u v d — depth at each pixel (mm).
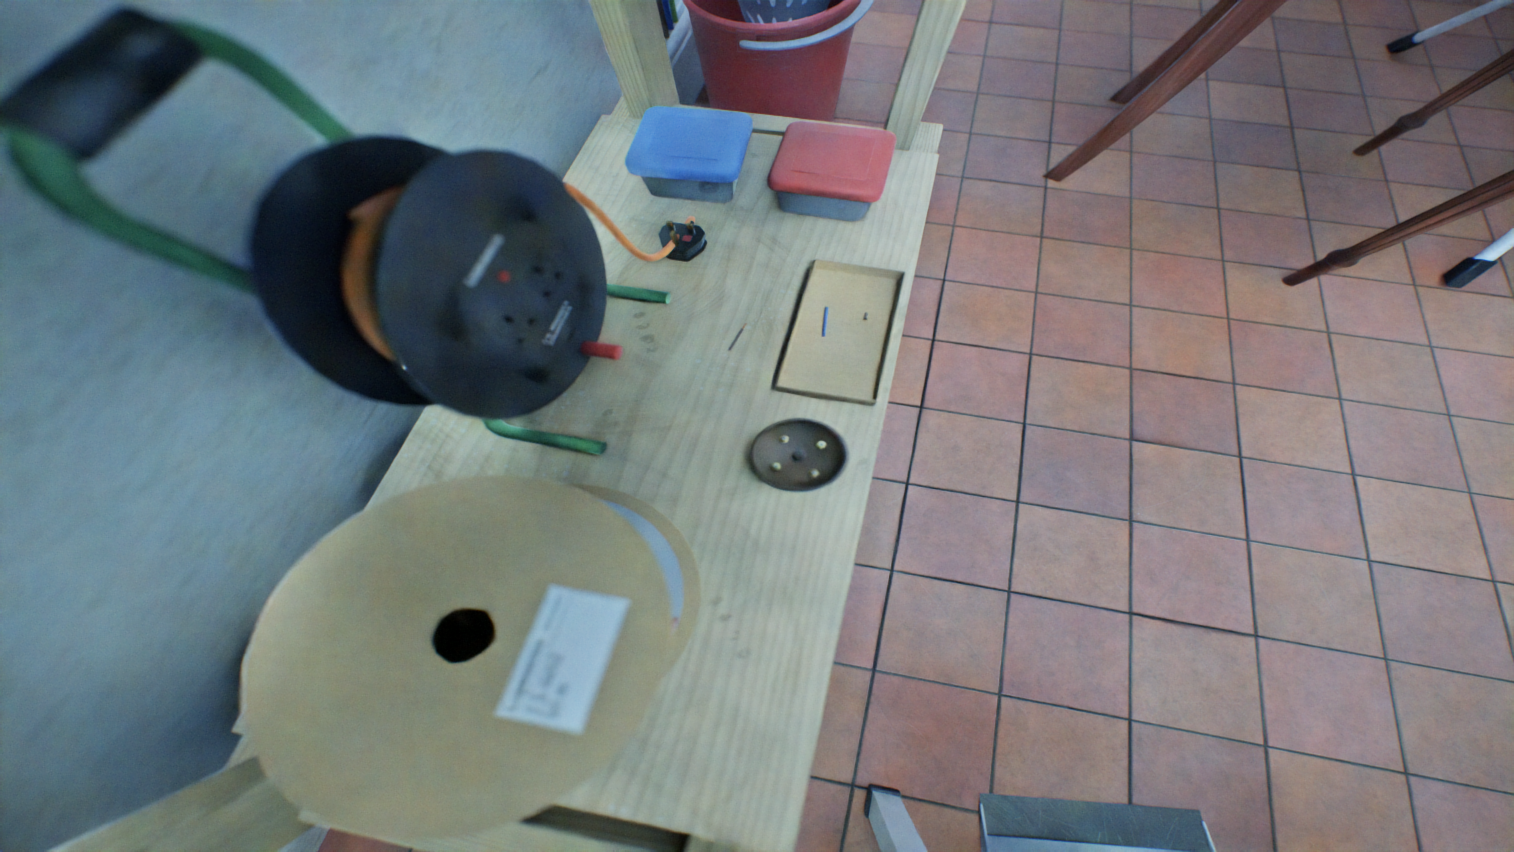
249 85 289
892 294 490
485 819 238
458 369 271
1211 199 825
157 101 181
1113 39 989
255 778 312
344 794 242
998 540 611
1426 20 1008
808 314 481
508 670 263
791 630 375
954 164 859
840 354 464
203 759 374
